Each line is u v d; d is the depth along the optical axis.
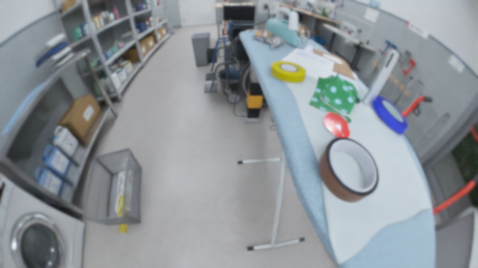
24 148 0.527
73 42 0.889
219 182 1.143
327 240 0.161
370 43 1.700
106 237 0.836
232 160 1.250
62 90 0.953
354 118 0.277
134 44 2.207
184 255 0.851
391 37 1.224
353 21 1.847
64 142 0.865
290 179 1.172
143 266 0.774
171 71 2.084
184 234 0.927
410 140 1.395
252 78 1.118
